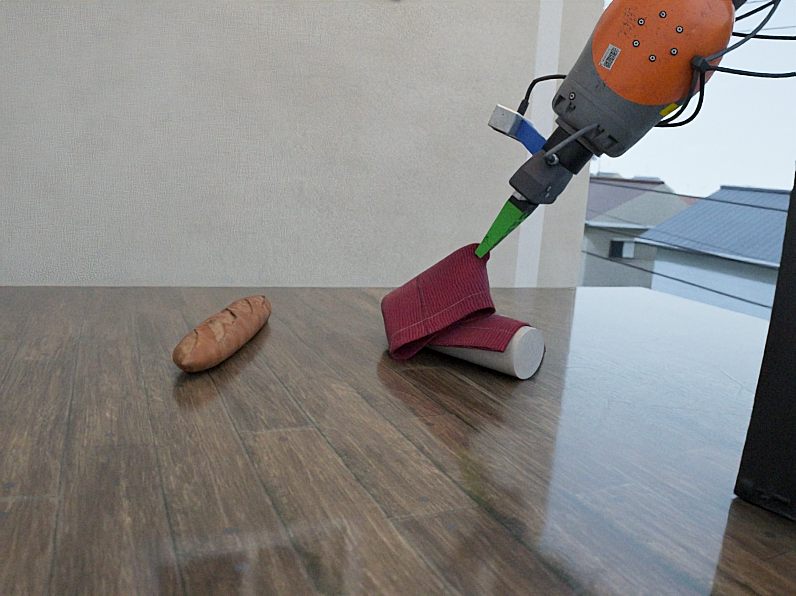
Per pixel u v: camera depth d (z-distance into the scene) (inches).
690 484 17.56
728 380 28.49
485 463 18.31
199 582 11.73
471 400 23.64
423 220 54.44
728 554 13.90
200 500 14.83
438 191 54.55
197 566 12.24
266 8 46.12
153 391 21.65
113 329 28.92
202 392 22.05
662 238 794.01
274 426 19.73
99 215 43.89
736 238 721.86
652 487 17.29
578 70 25.50
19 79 40.13
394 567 12.89
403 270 54.47
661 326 39.78
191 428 18.93
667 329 38.99
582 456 19.20
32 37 39.98
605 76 24.48
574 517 15.45
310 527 14.16
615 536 14.61
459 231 56.04
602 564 13.41
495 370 27.08
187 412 20.13
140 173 44.57
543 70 56.80
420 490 16.39
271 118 47.77
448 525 14.74
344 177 50.94
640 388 26.49
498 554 13.64
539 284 60.55
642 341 35.23
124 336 27.96
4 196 41.02
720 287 724.79
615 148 25.70
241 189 47.78
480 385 25.48
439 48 52.33
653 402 24.75
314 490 15.91
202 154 46.15
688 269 768.12
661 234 806.06
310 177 49.81
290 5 46.79
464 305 27.34
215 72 45.48
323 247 51.23
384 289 45.14
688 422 22.68
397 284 54.46
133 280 45.63
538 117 57.41
